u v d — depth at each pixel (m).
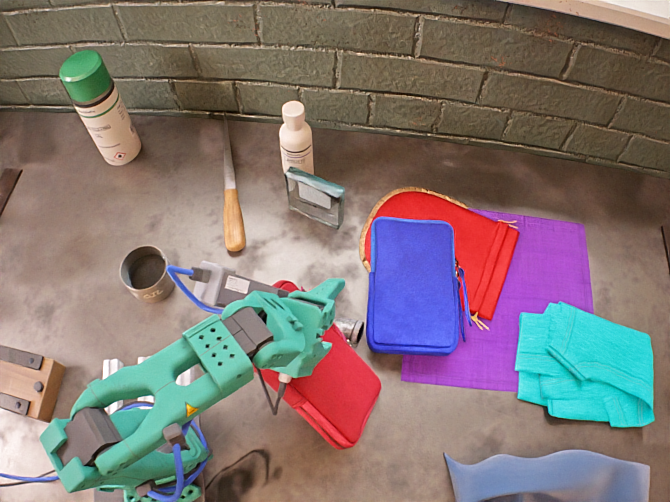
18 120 0.808
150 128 0.785
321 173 0.737
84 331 0.620
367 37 0.635
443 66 0.659
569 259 0.666
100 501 0.495
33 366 0.555
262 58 0.691
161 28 0.656
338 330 0.584
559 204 0.712
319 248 0.678
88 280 0.656
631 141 0.713
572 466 0.495
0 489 0.515
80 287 0.650
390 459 0.548
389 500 0.526
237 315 0.361
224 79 0.737
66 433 0.308
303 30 0.638
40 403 0.539
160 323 0.627
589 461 0.500
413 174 0.736
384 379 0.593
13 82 0.776
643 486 0.506
